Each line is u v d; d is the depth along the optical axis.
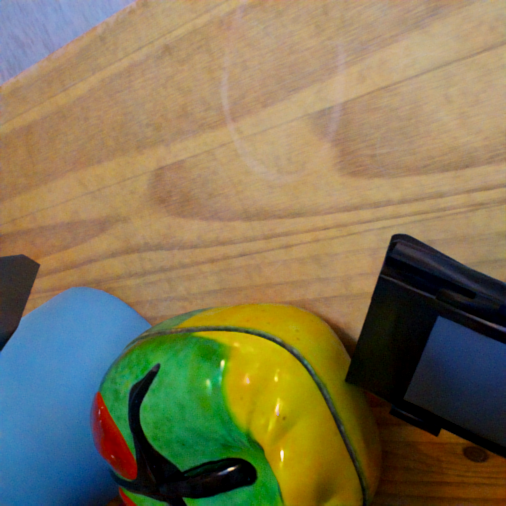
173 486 0.269
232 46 0.262
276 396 0.237
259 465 0.255
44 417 0.319
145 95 0.298
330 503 0.244
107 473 0.337
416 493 0.312
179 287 0.342
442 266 0.218
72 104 0.327
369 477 0.254
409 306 0.217
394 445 0.307
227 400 0.243
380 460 0.265
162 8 0.273
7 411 0.314
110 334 0.353
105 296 0.372
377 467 0.261
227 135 0.282
